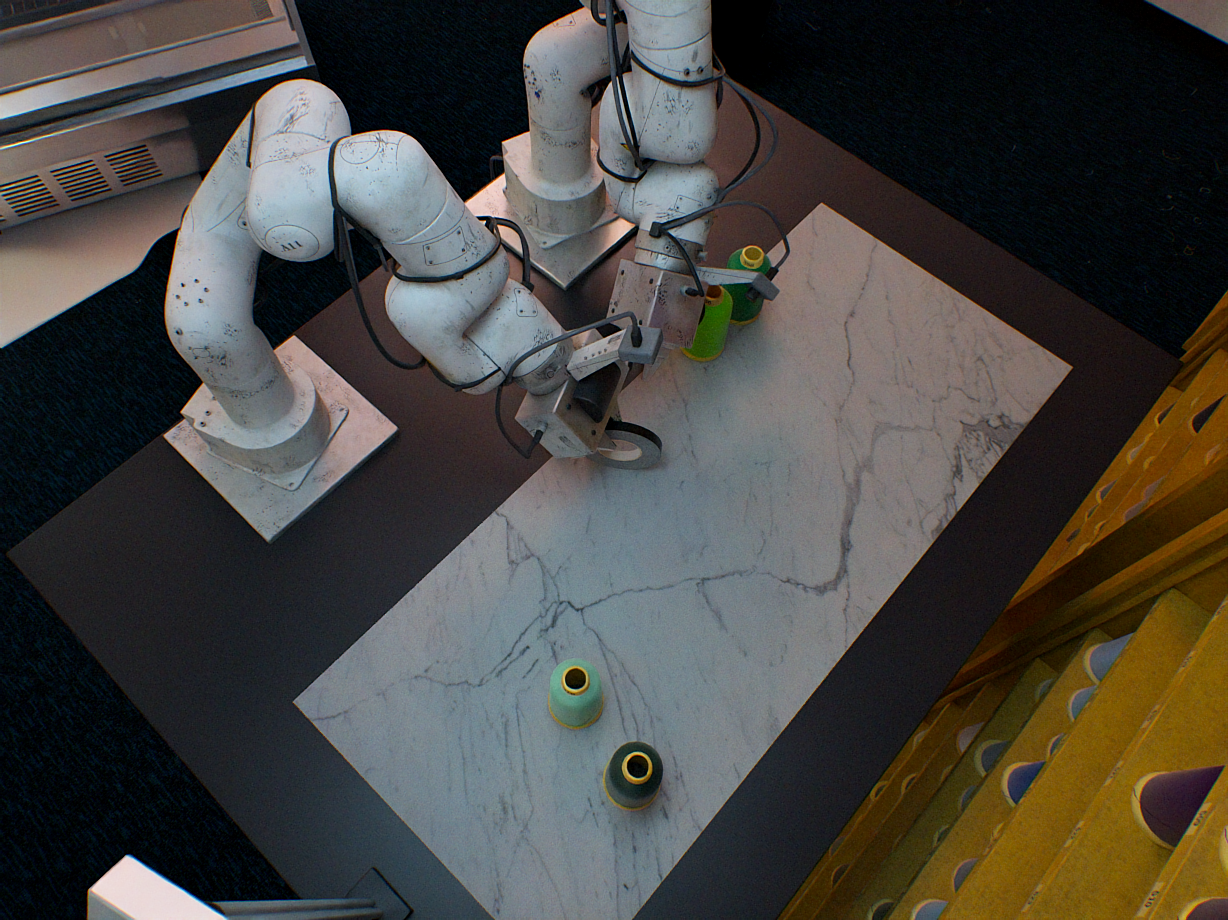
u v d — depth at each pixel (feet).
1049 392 3.803
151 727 5.669
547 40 3.314
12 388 6.739
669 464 3.616
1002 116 8.215
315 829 2.990
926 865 3.309
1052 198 7.785
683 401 3.748
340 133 2.509
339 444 3.586
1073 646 3.943
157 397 6.730
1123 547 4.048
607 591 3.374
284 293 7.176
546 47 3.313
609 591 3.374
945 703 5.196
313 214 2.334
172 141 7.298
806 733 3.160
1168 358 3.896
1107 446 3.697
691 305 3.165
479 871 2.941
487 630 3.298
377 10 8.682
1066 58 8.576
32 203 7.246
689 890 2.931
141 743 5.625
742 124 4.467
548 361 2.988
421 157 2.315
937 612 3.367
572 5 8.770
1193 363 6.506
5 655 5.852
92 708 5.714
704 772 3.092
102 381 6.782
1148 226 7.666
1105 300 7.308
